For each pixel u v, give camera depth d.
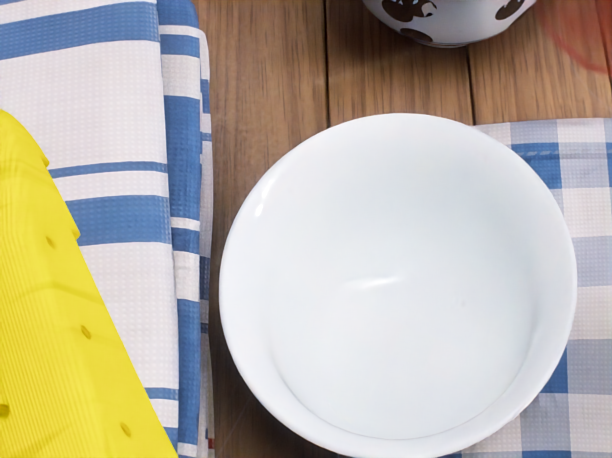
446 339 0.311
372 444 0.257
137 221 0.265
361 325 0.316
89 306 0.113
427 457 0.253
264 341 0.283
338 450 0.256
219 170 0.353
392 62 0.368
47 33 0.291
